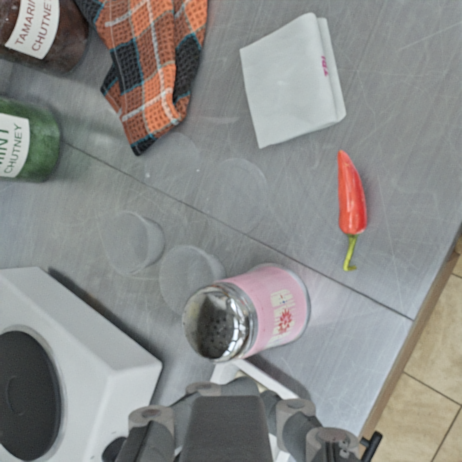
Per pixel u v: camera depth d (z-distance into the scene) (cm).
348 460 12.8
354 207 35.7
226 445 6.7
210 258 46.5
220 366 44.1
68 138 58.3
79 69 56.9
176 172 48.7
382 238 37.0
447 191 34.3
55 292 55.2
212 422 7.5
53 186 60.2
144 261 51.5
